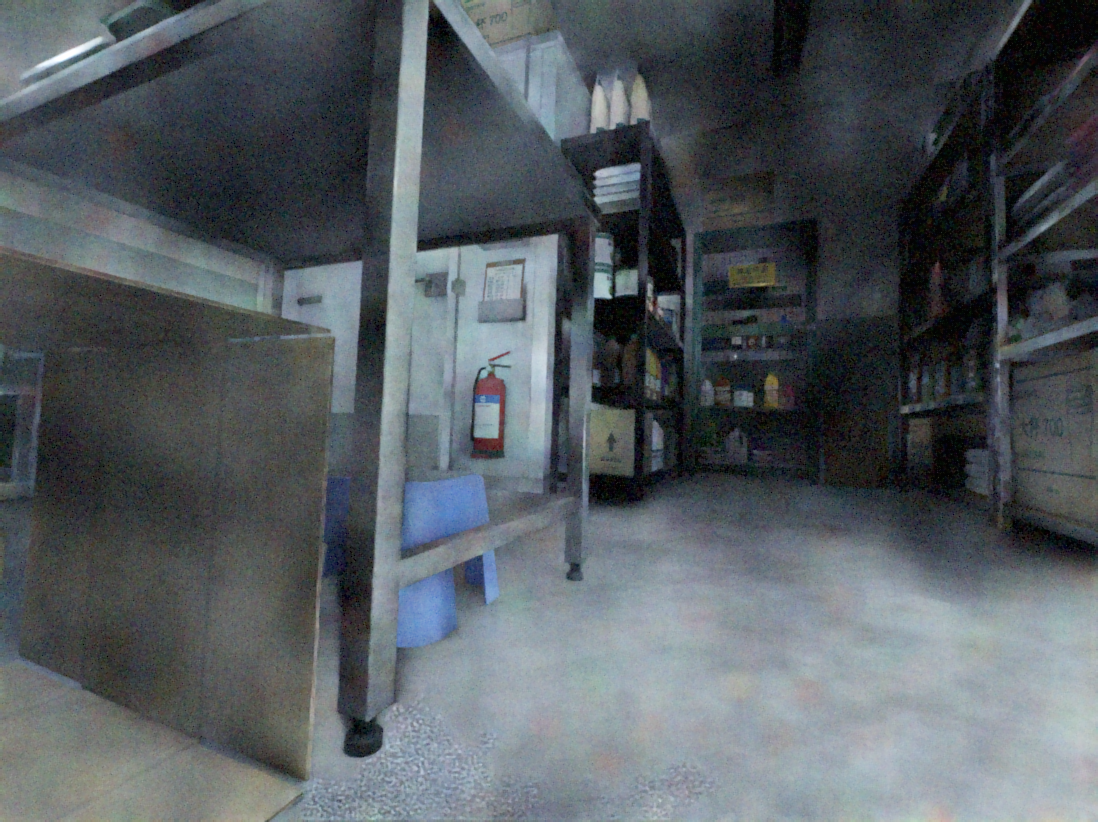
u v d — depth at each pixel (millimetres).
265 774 423
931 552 1383
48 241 2308
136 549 521
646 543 1373
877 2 2878
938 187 2839
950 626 831
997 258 1822
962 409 2918
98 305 347
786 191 3863
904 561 1269
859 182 3668
